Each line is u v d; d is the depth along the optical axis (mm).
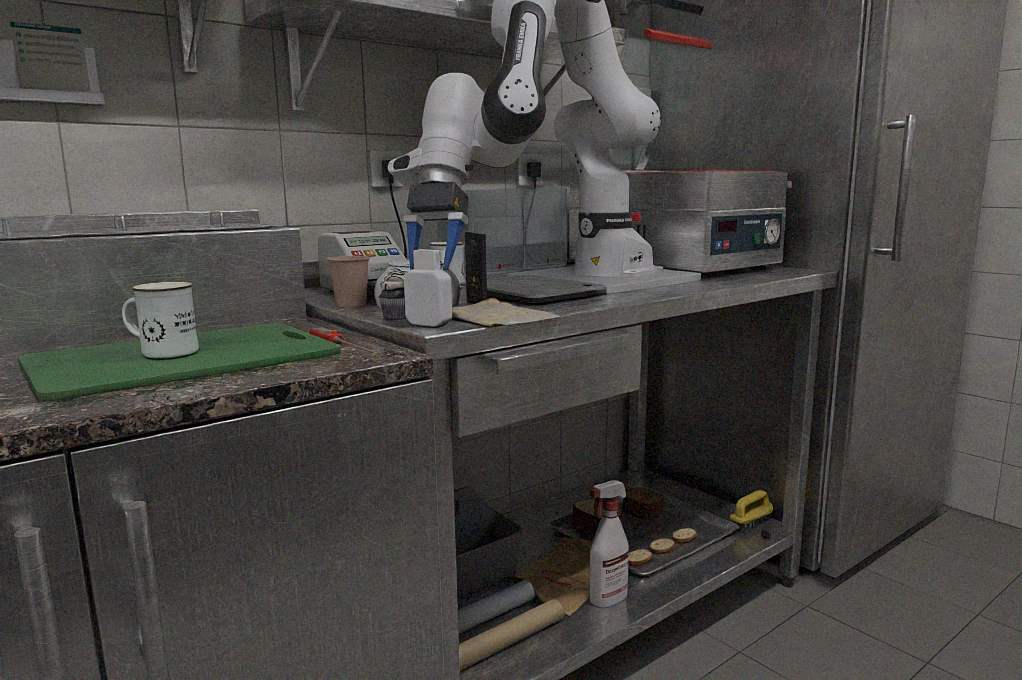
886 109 1707
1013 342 2262
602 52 1477
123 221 1236
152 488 827
